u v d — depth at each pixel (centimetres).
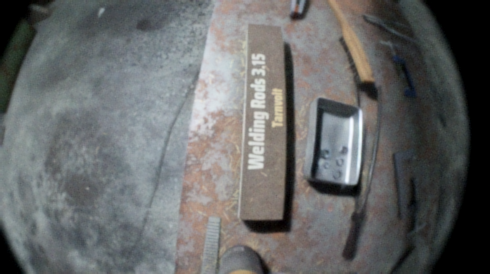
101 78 70.2
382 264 33.6
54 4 86.6
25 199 61.6
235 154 39.7
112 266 56.8
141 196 61.5
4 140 67.9
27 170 64.1
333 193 37.7
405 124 39.8
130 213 60.5
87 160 64.2
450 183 56.9
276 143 35.3
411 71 42.7
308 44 44.1
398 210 35.7
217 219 36.9
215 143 40.2
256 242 36.5
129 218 60.2
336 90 41.7
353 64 40.6
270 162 34.8
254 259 29.1
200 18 73.5
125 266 57.3
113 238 58.9
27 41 75.5
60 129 66.9
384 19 46.5
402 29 45.9
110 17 77.0
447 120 62.8
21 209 60.6
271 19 45.7
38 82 72.7
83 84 70.2
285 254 35.8
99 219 60.1
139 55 71.2
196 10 74.7
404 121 39.9
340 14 42.3
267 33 39.7
